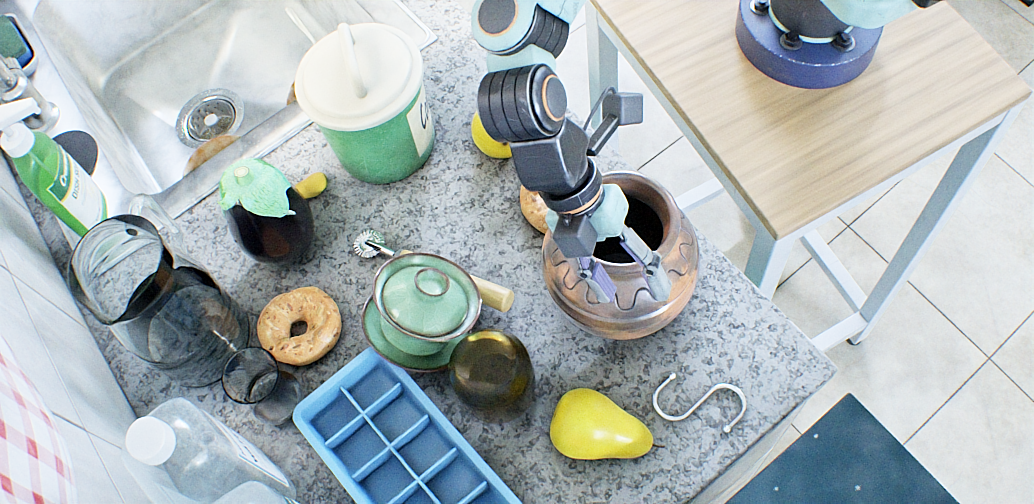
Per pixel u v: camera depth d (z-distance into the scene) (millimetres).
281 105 1288
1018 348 1661
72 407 721
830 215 950
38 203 1030
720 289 891
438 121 1021
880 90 981
